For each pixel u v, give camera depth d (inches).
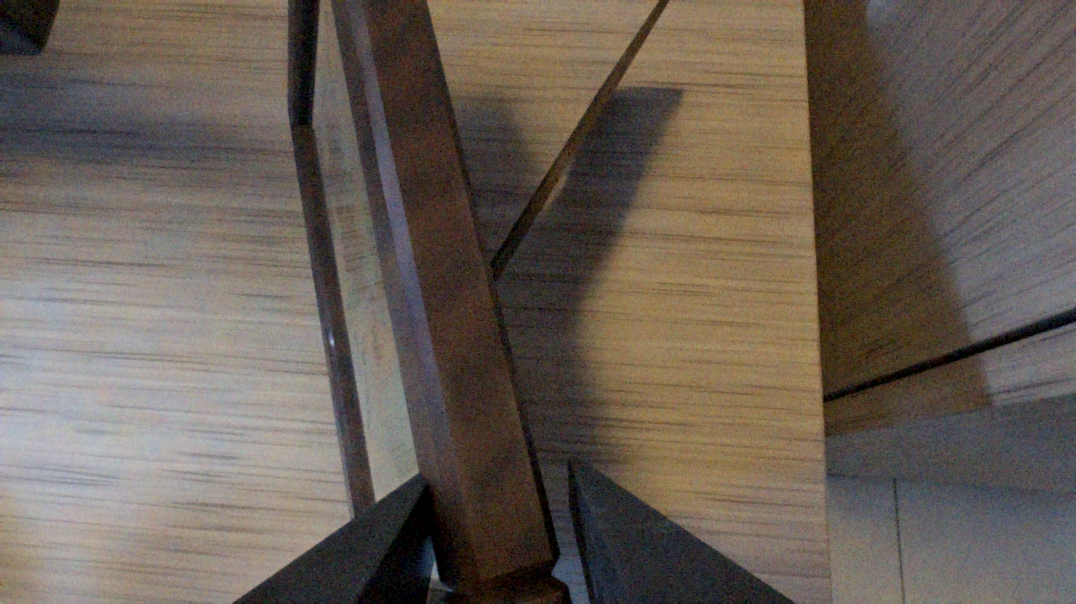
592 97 9.73
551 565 3.33
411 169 3.85
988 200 7.73
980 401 7.77
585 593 7.77
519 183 9.37
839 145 12.35
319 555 2.86
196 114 9.93
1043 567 26.05
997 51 7.74
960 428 9.45
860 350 10.90
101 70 10.24
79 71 10.25
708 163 9.33
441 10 10.30
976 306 7.83
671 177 9.29
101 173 9.71
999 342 7.71
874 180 10.78
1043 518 26.57
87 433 8.58
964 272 8.12
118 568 8.08
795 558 7.78
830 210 12.59
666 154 9.40
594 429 8.32
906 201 9.68
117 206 9.54
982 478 20.40
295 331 8.87
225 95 10.01
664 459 8.18
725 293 8.77
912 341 9.26
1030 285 6.93
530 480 3.42
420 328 3.55
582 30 10.08
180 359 8.82
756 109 9.55
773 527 7.89
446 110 4.10
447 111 4.11
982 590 25.90
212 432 8.52
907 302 9.46
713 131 9.48
